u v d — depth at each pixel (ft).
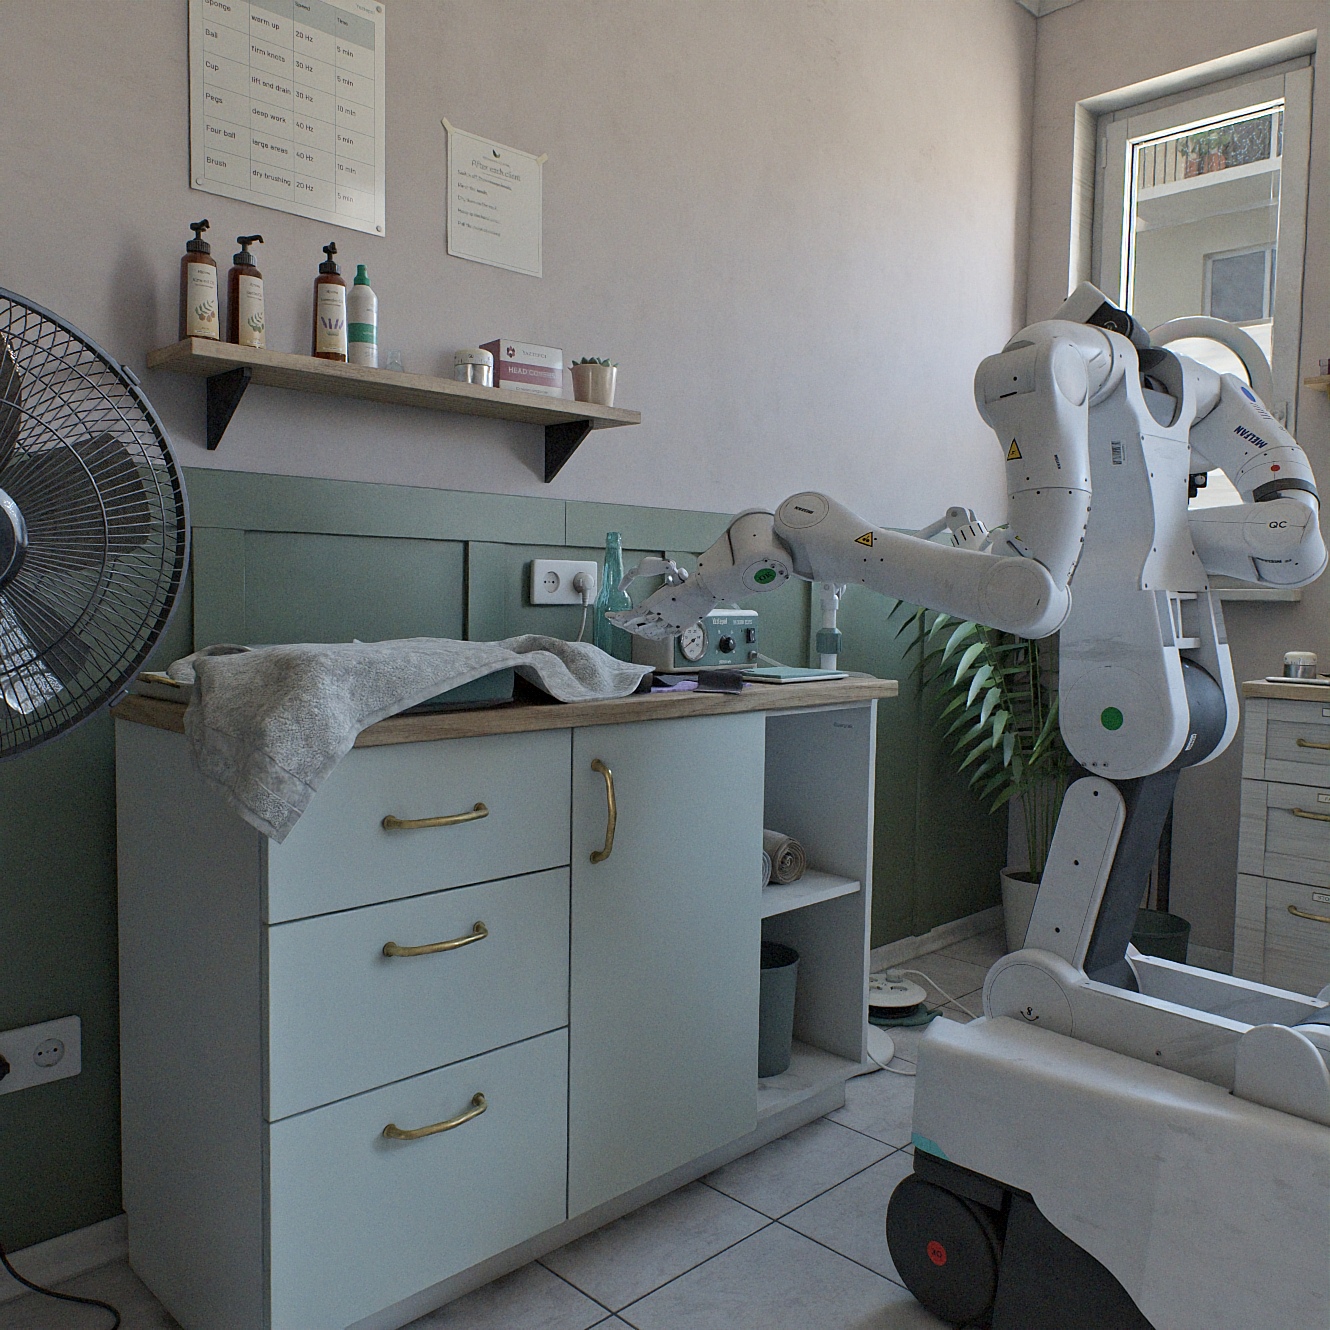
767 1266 5.331
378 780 4.388
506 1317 4.928
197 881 4.525
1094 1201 4.350
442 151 6.262
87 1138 5.250
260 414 5.629
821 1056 6.963
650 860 5.437
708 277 7.762
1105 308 4.897
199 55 5.316
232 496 5.521
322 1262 4.336
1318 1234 3.980
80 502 5.046
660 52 7.341
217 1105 4.460
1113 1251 4.275
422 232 6.204
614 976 5.315
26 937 5.023
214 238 5.424
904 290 9.361
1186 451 5.026
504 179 6.551
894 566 4.631
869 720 6.745
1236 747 9.549
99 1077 5.272
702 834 5.680
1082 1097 4.434
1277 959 7.922
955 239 9.844
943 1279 4.895
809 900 6.489
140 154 5.171
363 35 5.885
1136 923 8.323
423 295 6.230
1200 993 5.081
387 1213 4.525
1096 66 10.199
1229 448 5.189
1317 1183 4.007
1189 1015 4.598
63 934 5.129
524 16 6.590
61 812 5.094
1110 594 4.773
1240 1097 4.347
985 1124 4.663
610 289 7.159
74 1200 5.226
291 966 4.179
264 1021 4.155
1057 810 9.720
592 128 6.986
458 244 6.359
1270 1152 4.083
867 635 9.272
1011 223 10.474
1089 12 10.228
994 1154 4.629
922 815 9.935
